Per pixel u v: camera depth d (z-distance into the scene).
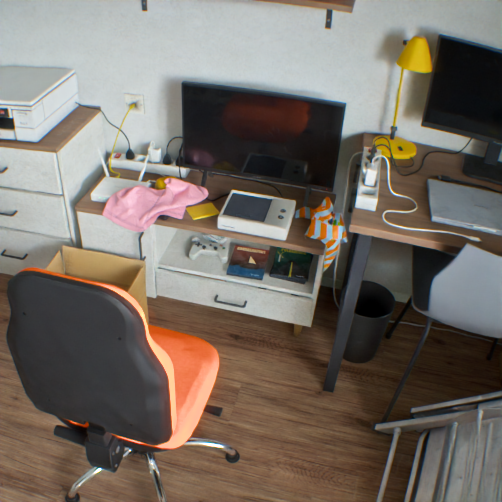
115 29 1.893
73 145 1.981
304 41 1.750
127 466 1.786
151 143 2.074
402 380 1.765
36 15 1.920
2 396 1.975
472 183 1.666
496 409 1.497
